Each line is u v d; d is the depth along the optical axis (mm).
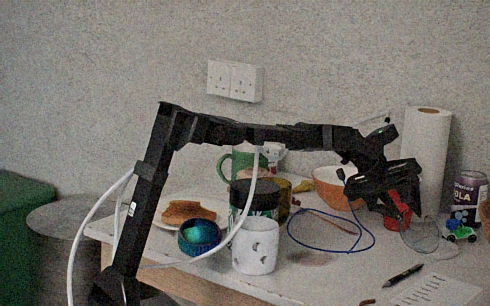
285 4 1855
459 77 1643
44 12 2336
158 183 1133
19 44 2426
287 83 1890
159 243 1430
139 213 1137
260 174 1615
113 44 2197
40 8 2343
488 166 1641
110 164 2288
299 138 1272
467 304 1263
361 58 1766
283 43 1877
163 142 1125
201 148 2080
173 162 2145
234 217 1399
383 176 1395
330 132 1317
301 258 1403
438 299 1274
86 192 2368
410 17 1682
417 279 1346
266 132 1231
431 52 1669
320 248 1453
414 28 1681
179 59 2070
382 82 1746
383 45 1729
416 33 1681
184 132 1126
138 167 1150
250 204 1252
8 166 2563
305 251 1435
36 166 2481
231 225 1410
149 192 1128
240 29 1941
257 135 1214
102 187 2324
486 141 1634
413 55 1693
